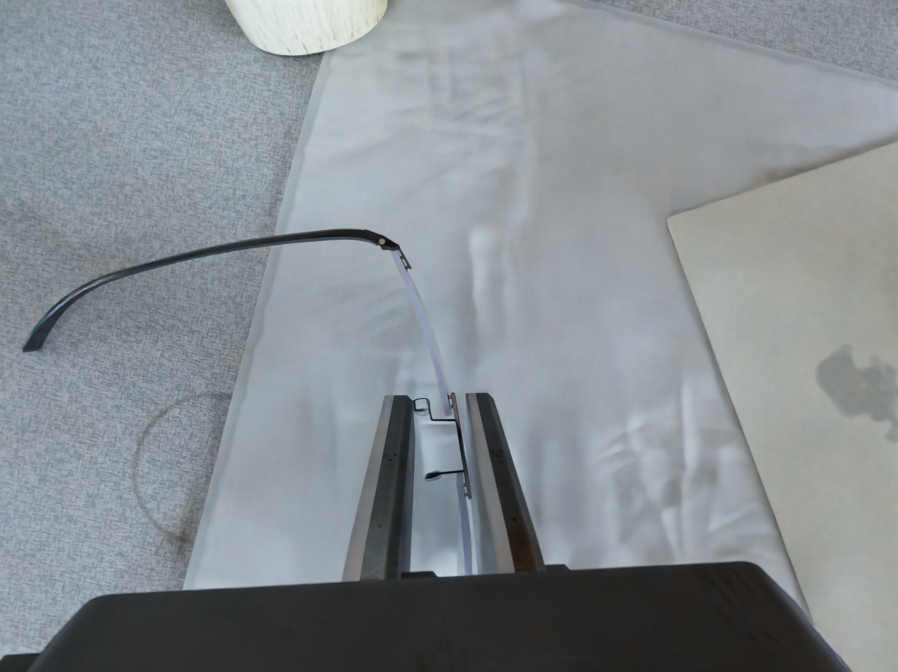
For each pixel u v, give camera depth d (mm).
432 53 132
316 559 121
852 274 134
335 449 123
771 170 136
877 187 136
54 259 123
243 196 127
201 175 127
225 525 120
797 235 134
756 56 138
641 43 136
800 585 128
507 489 71
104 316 123
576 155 133
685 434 129
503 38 134
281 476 122
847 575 128
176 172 127
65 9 128
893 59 142
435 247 129
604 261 131
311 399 124
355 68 131
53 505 119
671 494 127
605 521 126
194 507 121
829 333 132
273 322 125
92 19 128
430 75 132
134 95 127
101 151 126
